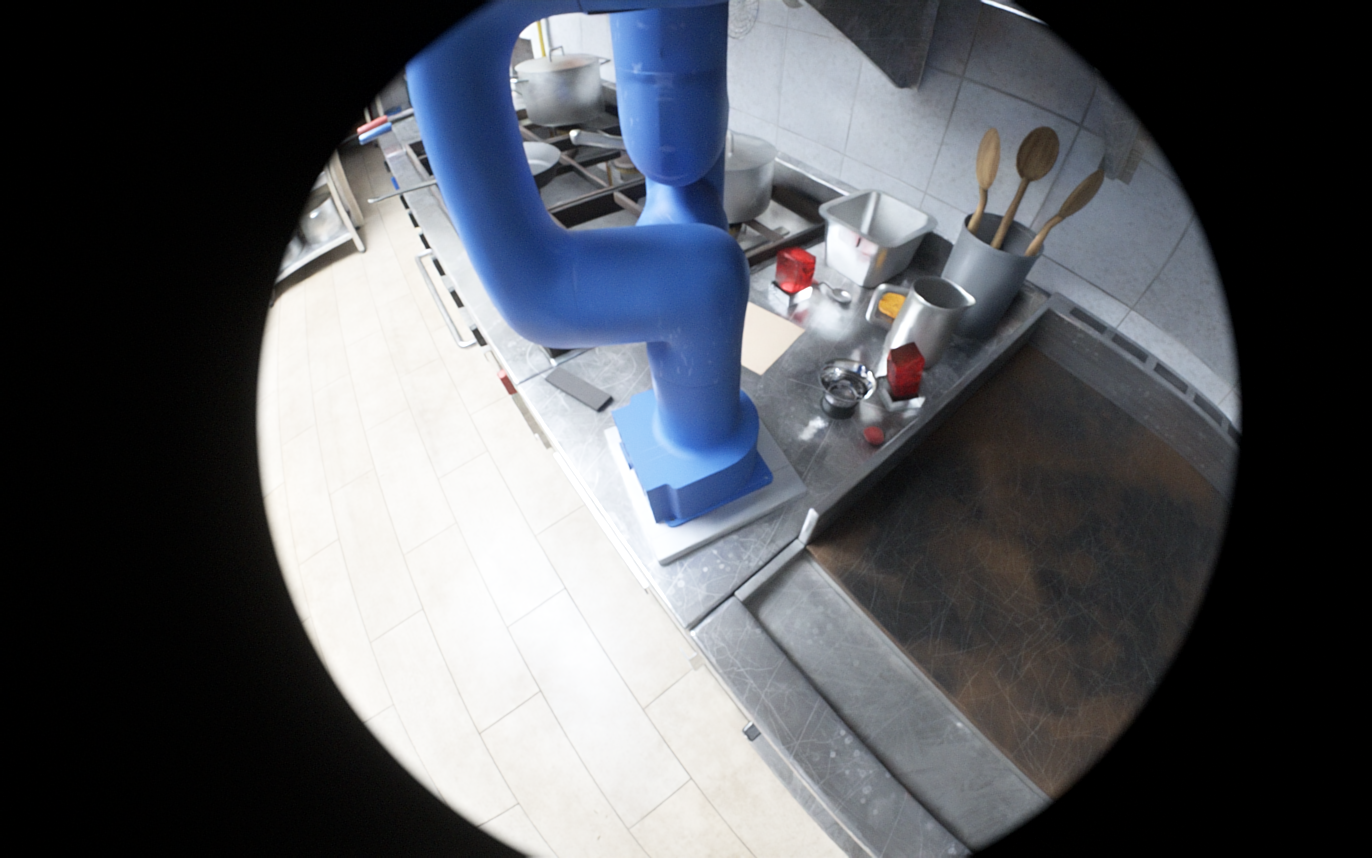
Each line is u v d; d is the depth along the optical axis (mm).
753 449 435
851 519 478
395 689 1027
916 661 391
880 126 753
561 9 162
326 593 1156
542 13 161
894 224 776
